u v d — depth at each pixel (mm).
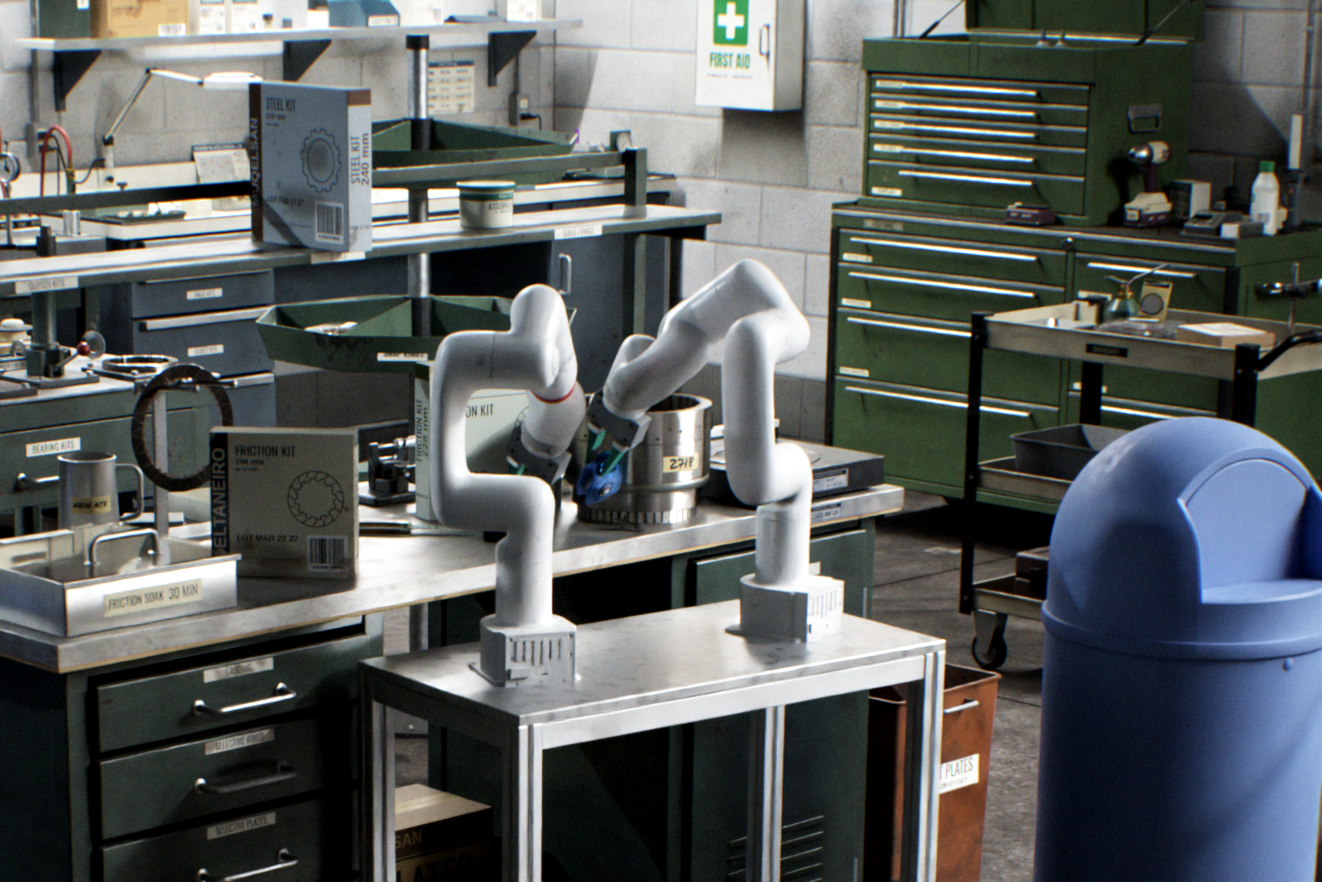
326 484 4790
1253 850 5189
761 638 4905
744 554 5334
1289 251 8847
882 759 5805
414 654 4803
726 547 5330
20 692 4566
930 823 4962
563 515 5306
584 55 11219
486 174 5612
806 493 4888
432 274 11070
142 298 9549
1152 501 5094
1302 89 9172
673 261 11084
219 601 4619
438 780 5768
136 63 10147
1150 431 5205
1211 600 5071
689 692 4621
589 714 4525
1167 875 5194
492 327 7426
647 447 5183
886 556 9478
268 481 4797
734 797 5437
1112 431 8130
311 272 10721
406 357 7190
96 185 10107
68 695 4478
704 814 5394
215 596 4613
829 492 5447
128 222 9485
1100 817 5227
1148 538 5084
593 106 11233
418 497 5275
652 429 5176
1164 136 9299
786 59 10447
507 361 4567
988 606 8046
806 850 5591
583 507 5285
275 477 4795
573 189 10617
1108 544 5126
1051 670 5292
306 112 5125
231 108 10429
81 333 9404
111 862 4567
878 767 5815
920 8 10113
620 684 4627
